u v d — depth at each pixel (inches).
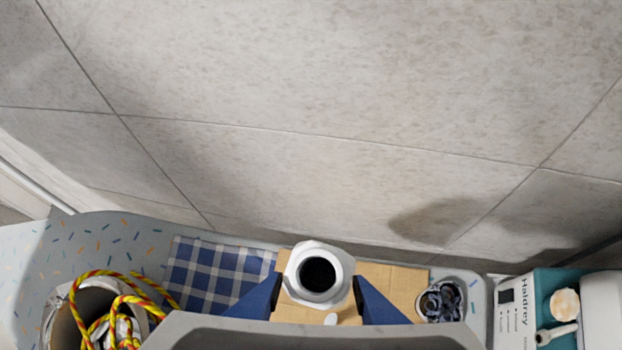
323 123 9.41
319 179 12.59
